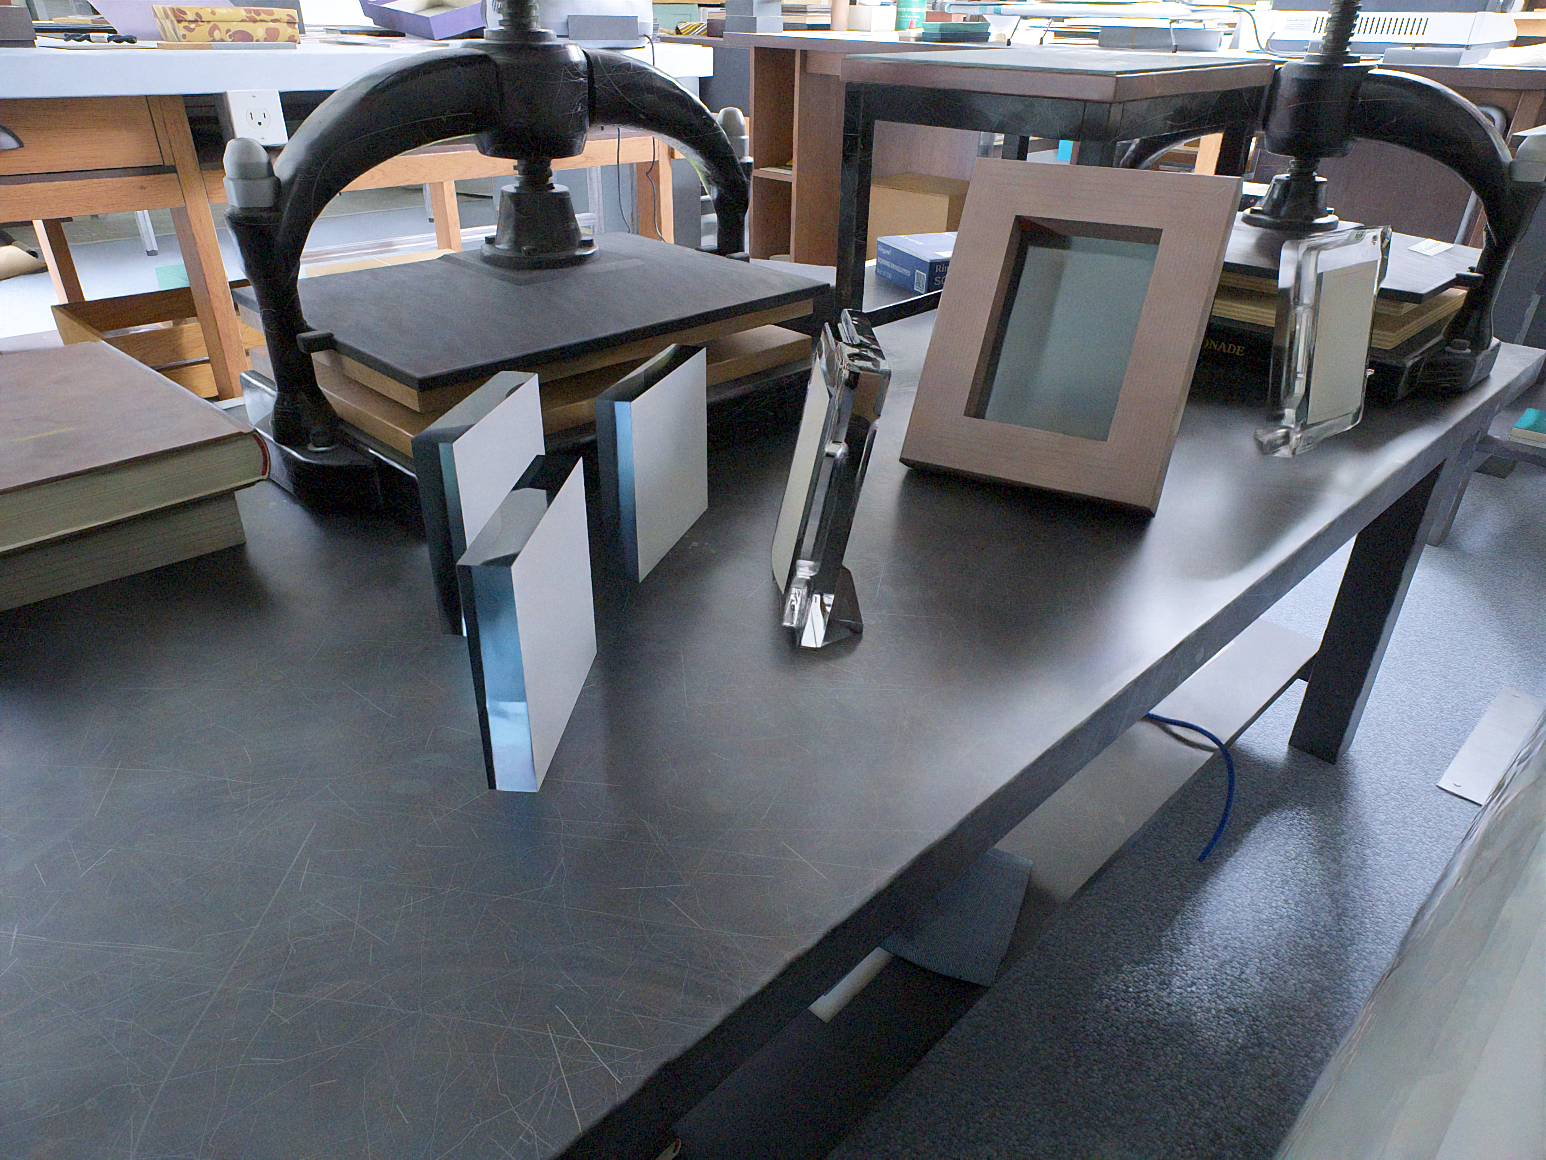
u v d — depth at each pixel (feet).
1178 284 2.553
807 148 11.056
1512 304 6.069
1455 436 3.354
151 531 2.284
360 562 2.359
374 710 1.877
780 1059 2.827
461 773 1.730
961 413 2.738
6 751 1.762
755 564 2.389
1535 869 0.395
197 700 1.894
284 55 5.795
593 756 1.775
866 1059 2.833
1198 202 2.549
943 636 2.134
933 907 3.109
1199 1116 3.283
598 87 2.780
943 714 1.900
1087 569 2.400
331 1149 1.172
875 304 4.458
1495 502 7.412
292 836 1.596
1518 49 6.831
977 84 2.891
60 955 1.398
